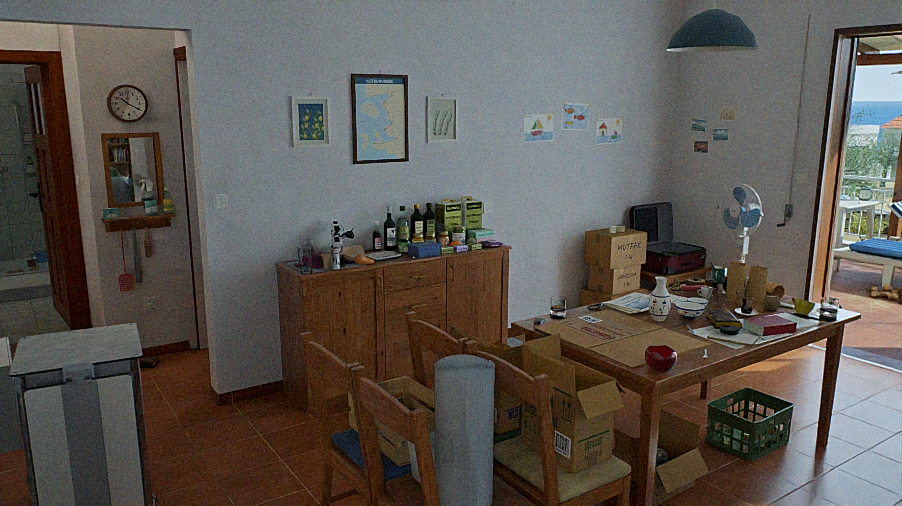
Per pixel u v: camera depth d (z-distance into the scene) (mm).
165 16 3687
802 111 5167
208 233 4015
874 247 6908
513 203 5260
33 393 2411
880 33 4724
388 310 4291
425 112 4687
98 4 3504
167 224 4911
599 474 2606
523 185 5284
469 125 4907
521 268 5422
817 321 3463
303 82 4174
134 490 2631
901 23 4511
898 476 3453
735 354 3010
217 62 3876
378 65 4431
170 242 4974
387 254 4383
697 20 3135
